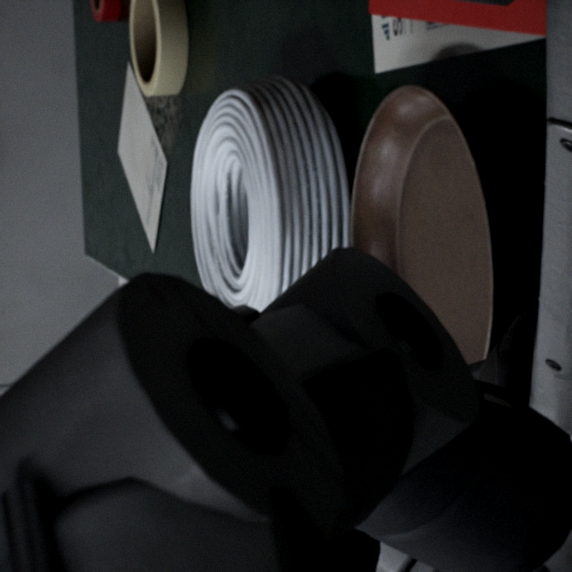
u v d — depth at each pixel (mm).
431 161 852
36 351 2336
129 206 1534
